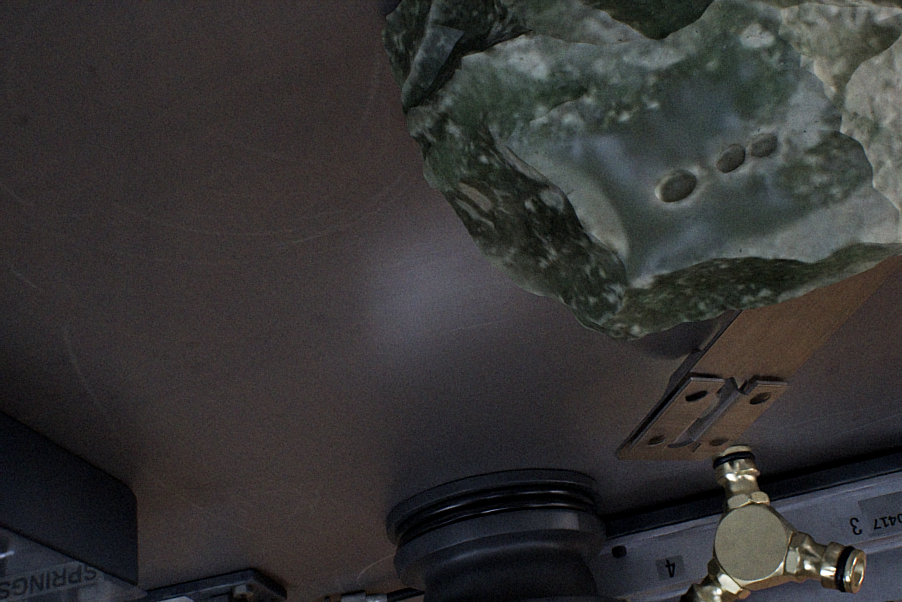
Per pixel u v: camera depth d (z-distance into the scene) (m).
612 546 0.494
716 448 0.363
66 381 0.307
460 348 0.327
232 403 0.336
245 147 0.228
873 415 0.437
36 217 0.239
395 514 0.445
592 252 0.182
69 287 0.265
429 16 0.189
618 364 0.355
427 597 0.437
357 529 0.464
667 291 0.183
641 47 0.165
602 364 0.353
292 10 0.196
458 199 0.201
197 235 0.254
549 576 0.420
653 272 0.178
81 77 0.203
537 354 0.339
